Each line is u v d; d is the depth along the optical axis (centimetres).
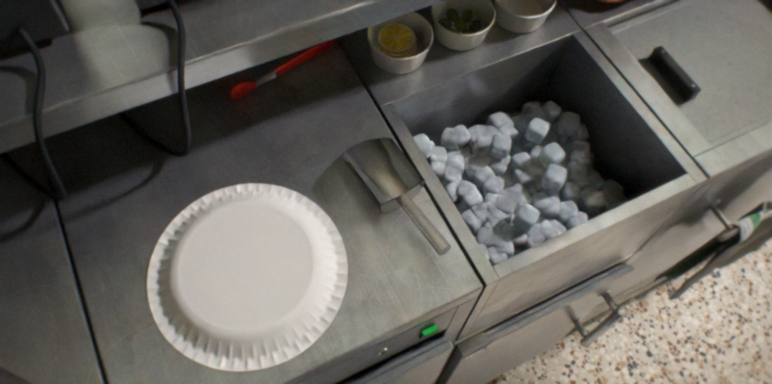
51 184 80.1
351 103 86.2
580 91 97.6
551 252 76.4
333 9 69.0
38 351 68.3
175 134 82.6
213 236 73.9
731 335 162.9
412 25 91.0
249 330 68.6
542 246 76.8
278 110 85.2
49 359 67.9
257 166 80.7
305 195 79.0
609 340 161.0
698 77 93.3
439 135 101.3
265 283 71.3
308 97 86.4
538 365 157.2
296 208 77.0
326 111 85.4
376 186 79.6
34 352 68.2
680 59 94.9
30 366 67.5
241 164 80.8
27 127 61.7
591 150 100.7
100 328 69.8
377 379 80.4
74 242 74.7
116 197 77.8
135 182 78.9
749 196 111.1
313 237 74.5
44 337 69.1
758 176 98.6
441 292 73.4
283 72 87.1
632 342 161.0
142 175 79.5
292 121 84.4
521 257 75.9
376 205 78.6
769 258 174.1
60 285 72.0
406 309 72.2
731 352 160.7
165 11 67.9
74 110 62.7
